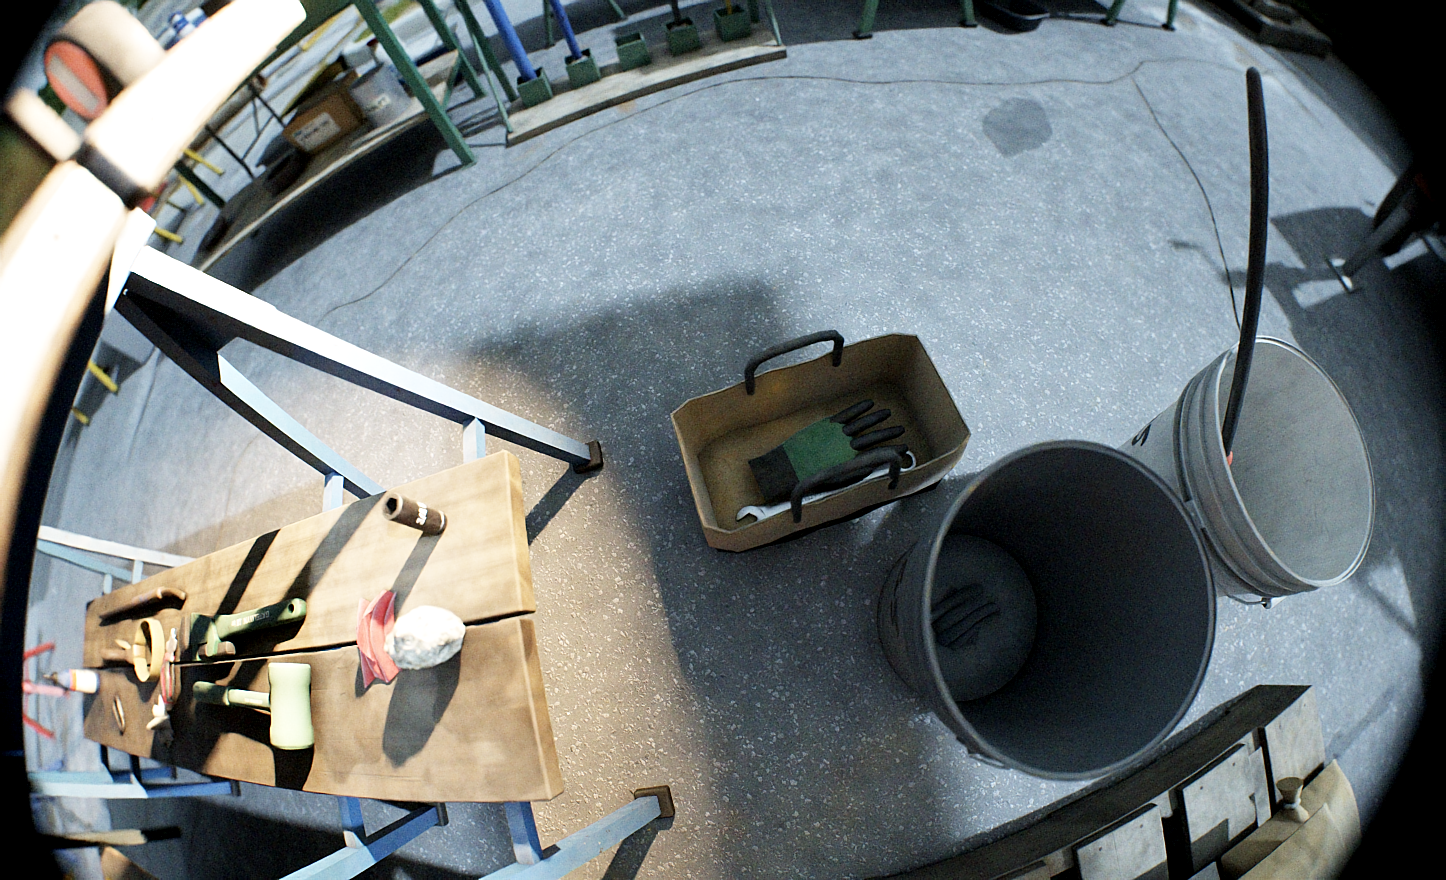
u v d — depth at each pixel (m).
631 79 1.350
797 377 0.725
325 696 0.483
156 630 0.571
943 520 0.380
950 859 0.500
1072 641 0.509
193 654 0.510
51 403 0.175
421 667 0.444
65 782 0.358
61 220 0.081
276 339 0.397
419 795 0.418
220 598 0.581
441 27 1.316
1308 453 0.361
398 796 0.420
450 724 0.446
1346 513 0.285
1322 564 0.291
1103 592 0.465
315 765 0.448
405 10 2.555
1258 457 0.452
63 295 0.085
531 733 0.429
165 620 0.598
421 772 0.428
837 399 0.821
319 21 0.810
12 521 0.131
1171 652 0.322
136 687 0.558
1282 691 0.394
